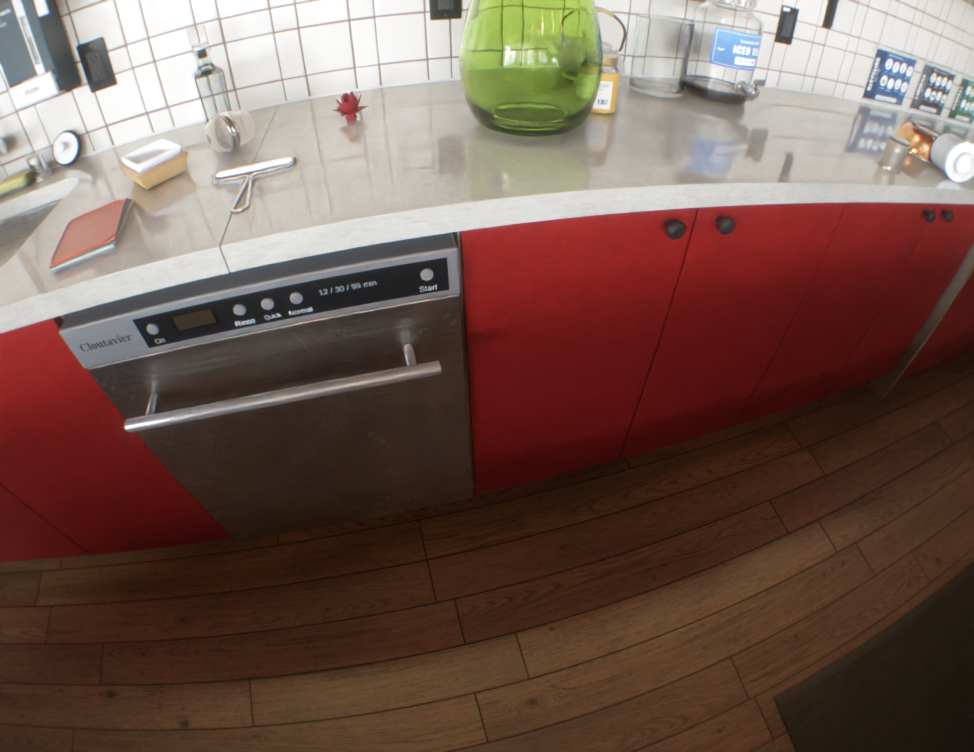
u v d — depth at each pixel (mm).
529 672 927
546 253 683
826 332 1058
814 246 818
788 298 913
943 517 1107
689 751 782
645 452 1333
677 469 1291
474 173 627
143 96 825
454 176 621
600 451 1138
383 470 938
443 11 897
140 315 544
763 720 808
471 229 595
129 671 843
